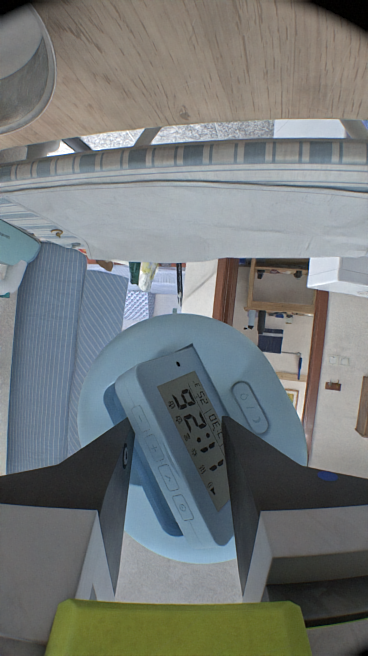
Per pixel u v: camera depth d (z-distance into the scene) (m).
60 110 0.203
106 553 0.075
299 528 0.063
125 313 4.328
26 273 0.851
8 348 0.800
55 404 0.816
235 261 3.033
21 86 0.150
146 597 1.401
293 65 0.146
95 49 0.148
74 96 0.188
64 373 0.814
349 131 0.381
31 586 0.052
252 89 0.169
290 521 0.064
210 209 0.378
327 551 0.057
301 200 0.340
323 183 0.306
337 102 0.167
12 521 0.065
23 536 0.061
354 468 2.431
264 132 1.474
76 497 0.074
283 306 3.644
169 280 3.405
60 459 0.840
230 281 2.849
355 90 0.154
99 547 0.069
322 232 0.362
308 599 0.057
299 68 0.147
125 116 0.207
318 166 0.277
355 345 2.438
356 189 0.306
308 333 3.933
